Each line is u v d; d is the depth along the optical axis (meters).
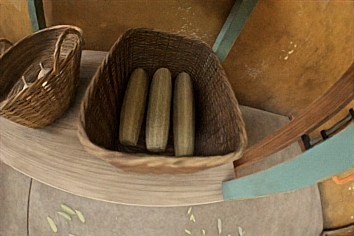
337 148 0.073
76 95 0.281
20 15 0.157
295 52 0.450
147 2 0.317
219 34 0.387
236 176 0.455
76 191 0.170
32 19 0.175
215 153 0.240
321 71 0.516
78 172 0.192
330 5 0.200
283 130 0.267
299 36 0.378
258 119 0.763
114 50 0.205
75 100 0.272
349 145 0.059
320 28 0.311
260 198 0.460
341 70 0.470
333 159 0.075
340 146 0.070
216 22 0.386
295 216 0.425
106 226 0.261
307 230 0.368
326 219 0.392
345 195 0.334
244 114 0.741
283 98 0.741
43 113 0.171
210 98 0.301
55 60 0.131
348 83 0.111
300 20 0.317
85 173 0.197
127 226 0.285
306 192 0.540
